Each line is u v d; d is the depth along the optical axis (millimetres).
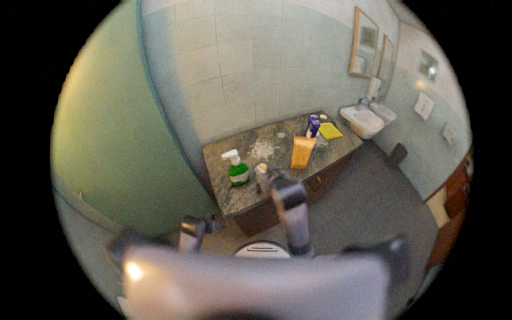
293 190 279
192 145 663
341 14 360
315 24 417
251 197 496
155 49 260
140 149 435
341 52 607
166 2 120
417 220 843
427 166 916
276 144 685
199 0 183
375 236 947
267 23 371
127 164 420
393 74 1045
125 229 120
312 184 731
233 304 51
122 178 430
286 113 819
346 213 1207
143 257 64
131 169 448
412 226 826
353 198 1316
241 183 522
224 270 74
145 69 264
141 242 110
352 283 53
